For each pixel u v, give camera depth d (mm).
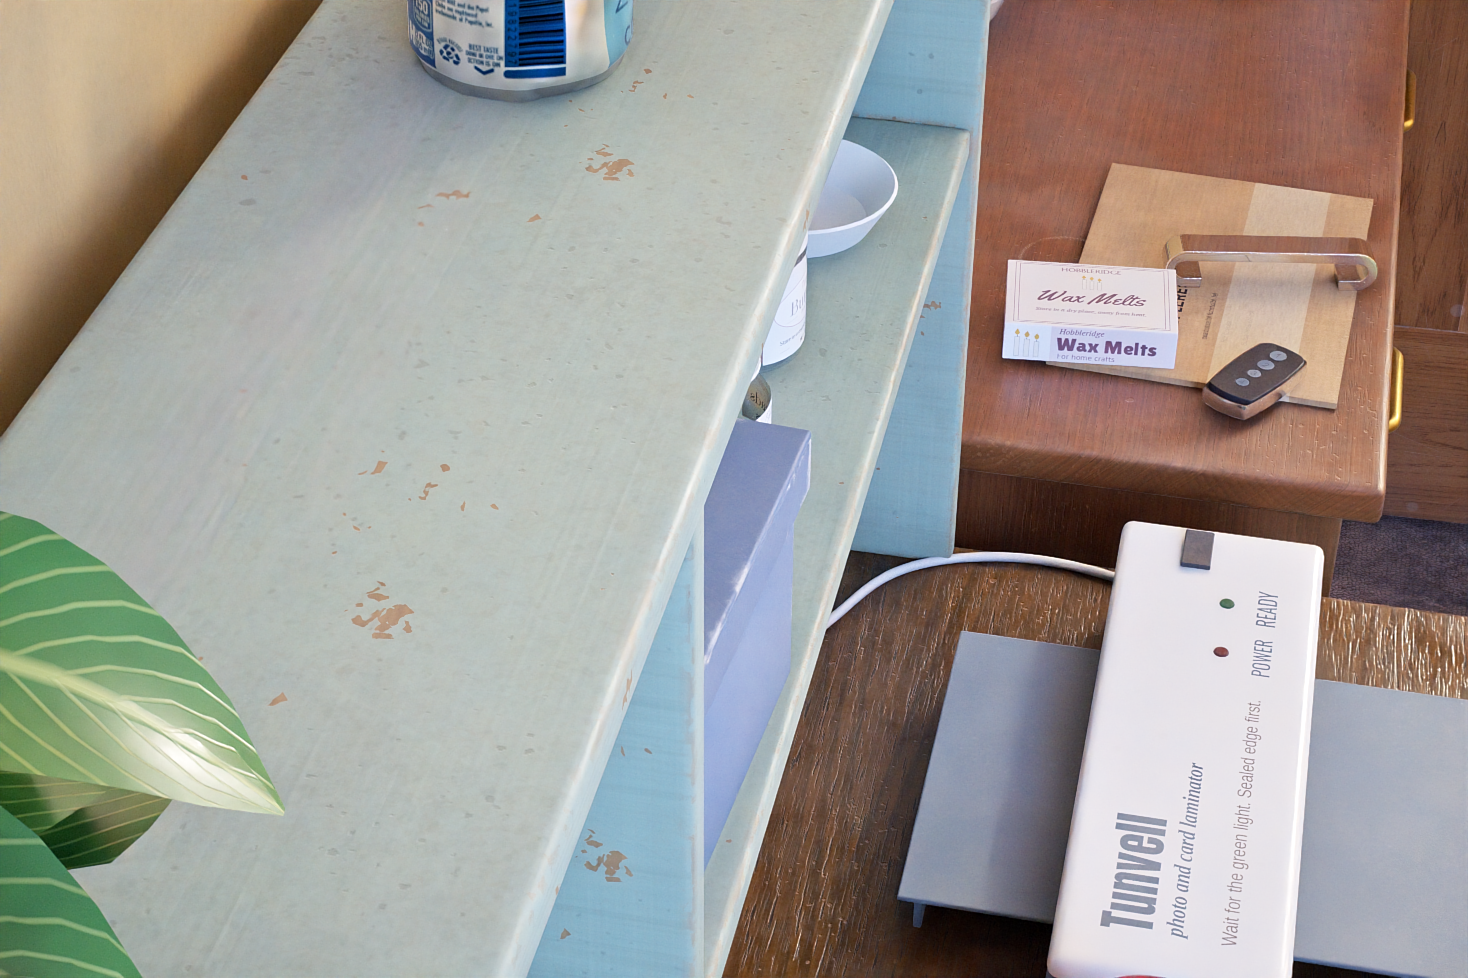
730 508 955
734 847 977
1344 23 1994
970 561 1553
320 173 825
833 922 1331
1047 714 1408
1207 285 1704
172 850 595
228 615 659
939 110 1388
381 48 888
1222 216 1769
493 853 595
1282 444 1578
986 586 1538
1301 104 1898
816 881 1353
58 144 804
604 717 633
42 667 317
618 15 864
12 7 763
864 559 1556
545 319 762
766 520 949
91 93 822
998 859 1325
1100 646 1497
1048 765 1378
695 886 844
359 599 664
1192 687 1366
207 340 753
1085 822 1288
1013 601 1527
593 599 665
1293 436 1585
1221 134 1864
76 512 691
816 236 1268
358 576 671
